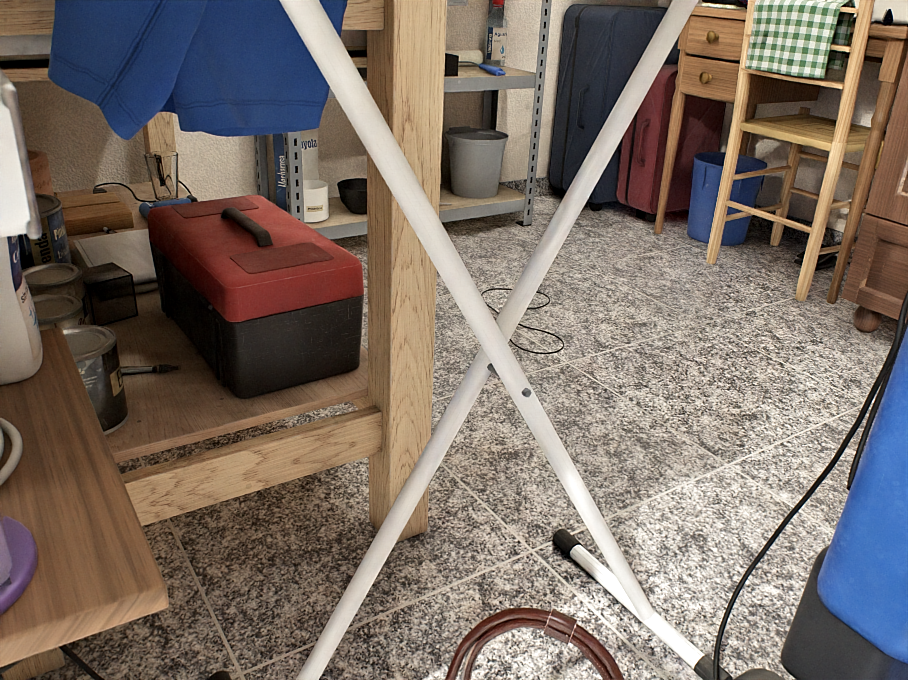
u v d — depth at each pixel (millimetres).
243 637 1008
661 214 2636
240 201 1317
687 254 2488
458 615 1062
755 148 2762
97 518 459
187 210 1259
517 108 2823
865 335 1977
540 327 1929
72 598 401
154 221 1242
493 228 2638
